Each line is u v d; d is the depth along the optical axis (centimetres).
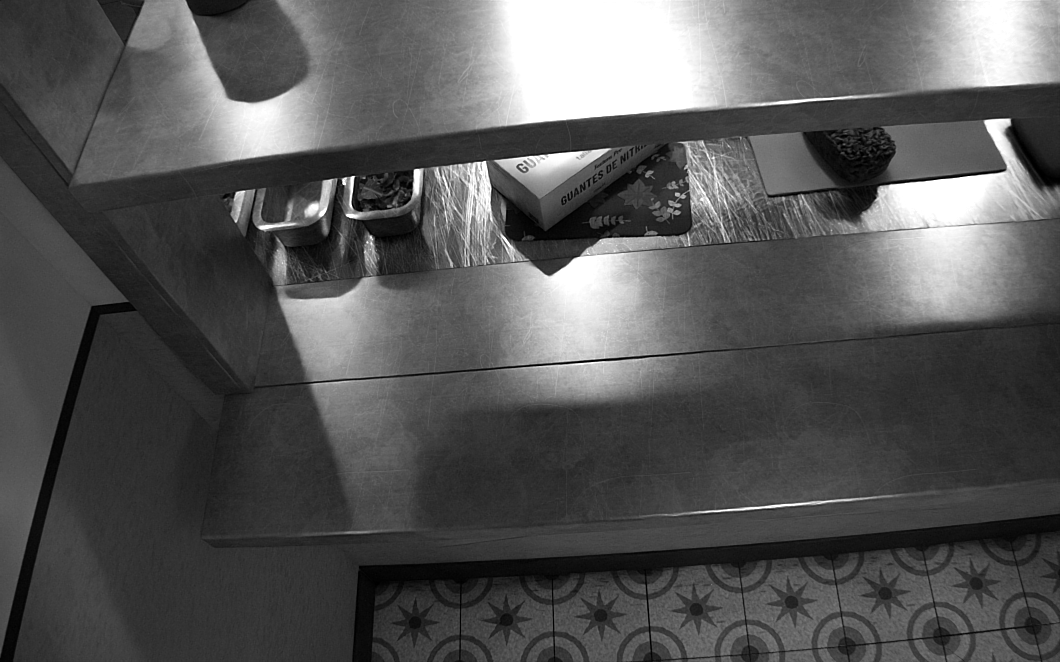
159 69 72.2
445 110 63.2
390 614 174.8
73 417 81.2
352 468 93.8
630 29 65.3
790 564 168.0
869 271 97.5
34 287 76.4
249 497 93.6
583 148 63.1
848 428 87.6
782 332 94.9
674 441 89.9
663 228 105.0
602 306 100.3
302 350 103.3
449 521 88.8
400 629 172.8
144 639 89.6
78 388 82.5
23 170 65.8
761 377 92.3
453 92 64.2
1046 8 60.8
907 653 154.8
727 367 93.6
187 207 87.2
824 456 86.4
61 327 80.4
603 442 91.1
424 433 94.8
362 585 169.3
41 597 73.0
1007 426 84.7
